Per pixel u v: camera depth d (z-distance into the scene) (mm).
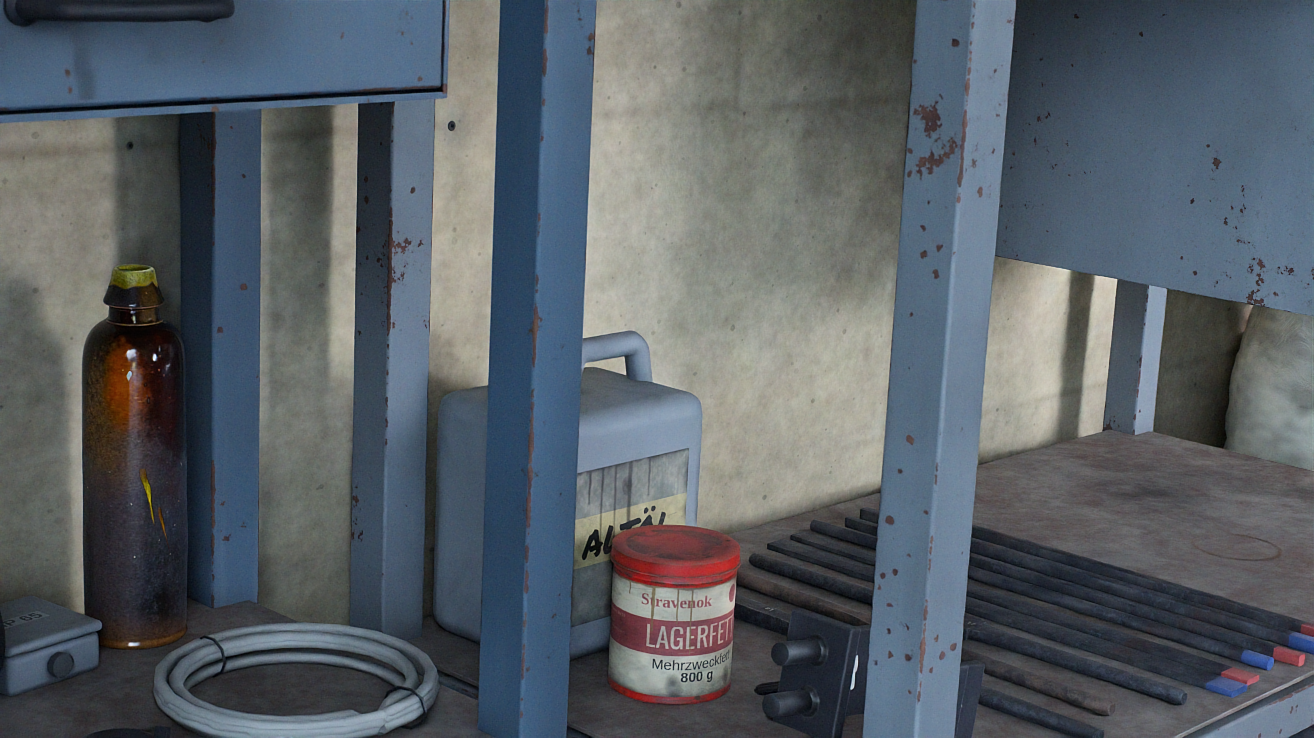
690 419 1825
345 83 1251
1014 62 2115
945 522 1392
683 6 2052
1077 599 1972
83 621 1550
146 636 1603
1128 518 2274
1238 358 2742
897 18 2289
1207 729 1729
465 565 1799
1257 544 2205
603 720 1672
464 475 1784
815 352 2297
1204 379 2913
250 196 1650
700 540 1743
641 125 2042
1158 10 1998
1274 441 2670
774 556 2091
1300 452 2647
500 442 1434
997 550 2109
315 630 1599
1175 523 2264
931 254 1355
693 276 2135
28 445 1633
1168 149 2010
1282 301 1949
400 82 1280
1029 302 2572
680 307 2130
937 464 1374
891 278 2368
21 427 1626
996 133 1350
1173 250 2020
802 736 1660
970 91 1322
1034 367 2607
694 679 1708
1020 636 1903
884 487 1406
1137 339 2598
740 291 2190
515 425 1421
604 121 2006
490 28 1884
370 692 1546
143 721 1476
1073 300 2641
